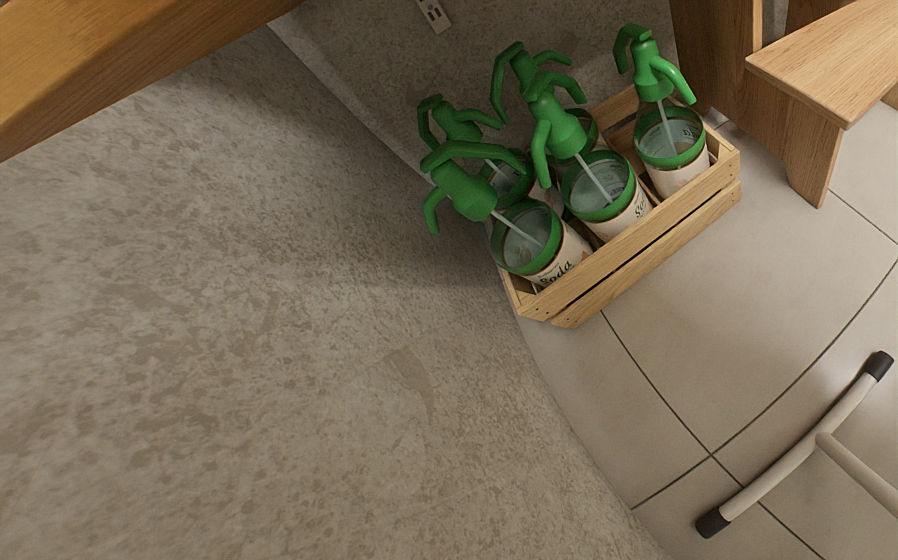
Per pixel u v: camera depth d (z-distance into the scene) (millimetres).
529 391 299
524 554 99
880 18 464
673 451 296
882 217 500
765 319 412
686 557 193
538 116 245
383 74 265
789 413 323
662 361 379
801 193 533
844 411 299
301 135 148
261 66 110
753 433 309
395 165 314
